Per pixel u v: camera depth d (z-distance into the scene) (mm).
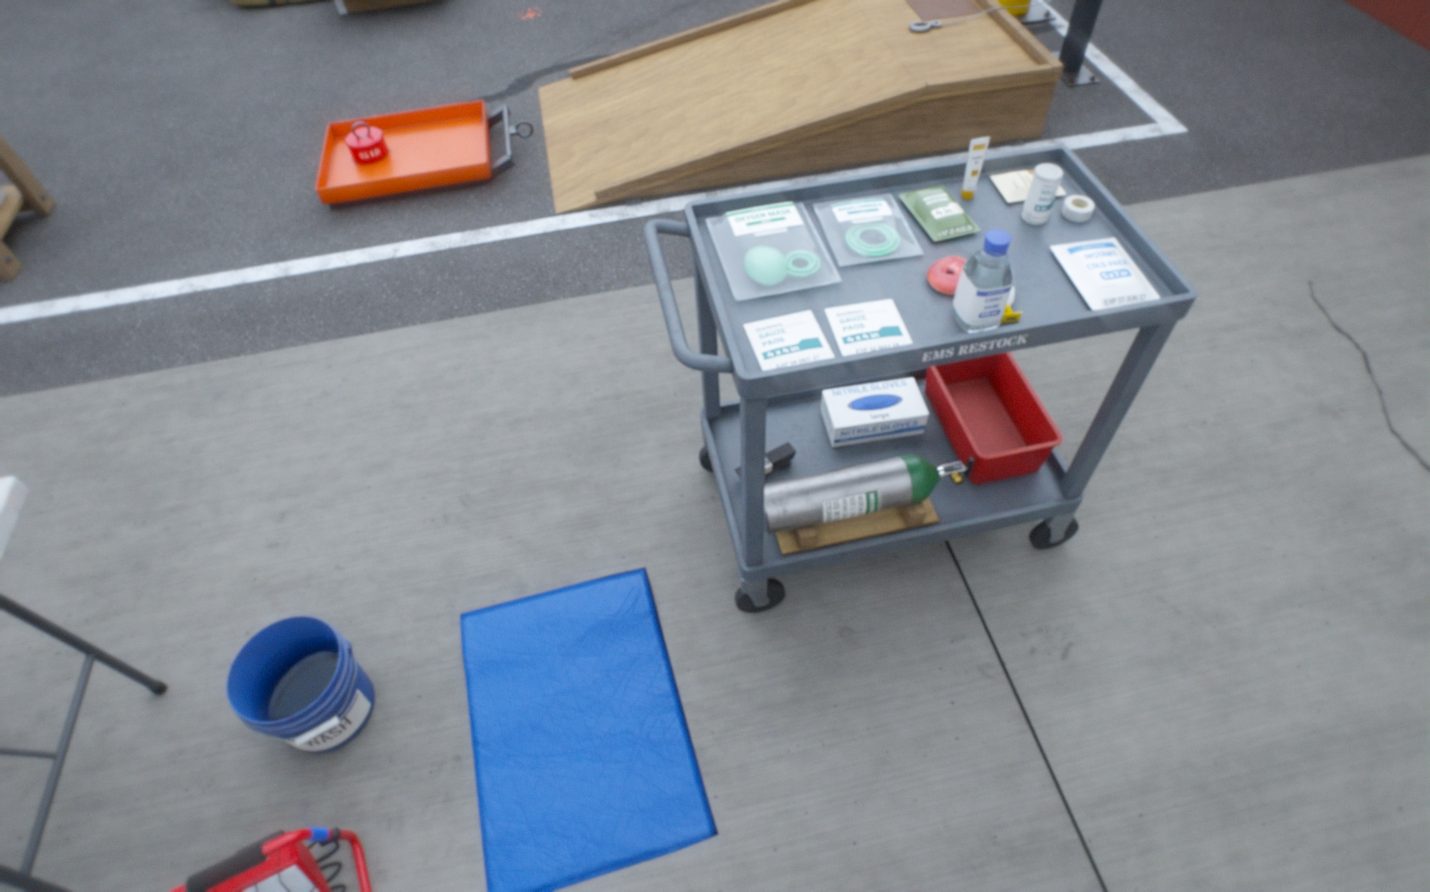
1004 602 1945
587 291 2730
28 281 2905
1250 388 2339
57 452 2377
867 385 2024
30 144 3523
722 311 1377
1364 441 2200
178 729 1830
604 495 2196
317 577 2070
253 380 2533
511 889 1595
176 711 1857
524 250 2887
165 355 2624
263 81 3800
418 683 1878
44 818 1474
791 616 1948
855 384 2102
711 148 3047
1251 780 1663
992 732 1751
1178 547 2018
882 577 2003
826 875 1589
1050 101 3096
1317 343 2441
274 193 3194
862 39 3276
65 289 2866
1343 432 2223
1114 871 1570
